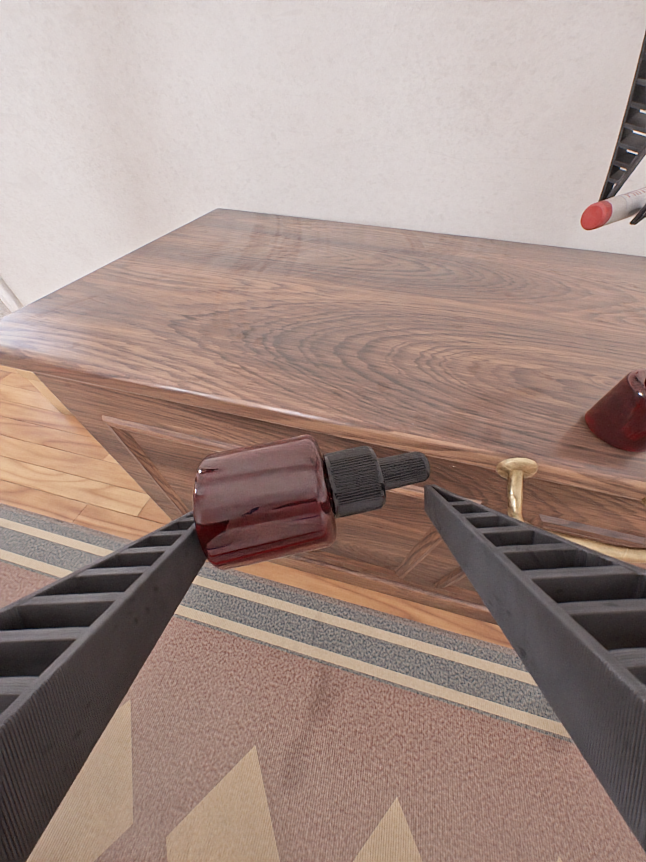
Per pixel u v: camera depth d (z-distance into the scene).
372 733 0.453
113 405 0.298
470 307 0.309
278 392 0.210
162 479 0.417
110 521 0.659
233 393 0.208
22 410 0.870
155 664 0.497
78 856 0.371
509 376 0.233
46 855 0.371
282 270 0.354
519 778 0.428
